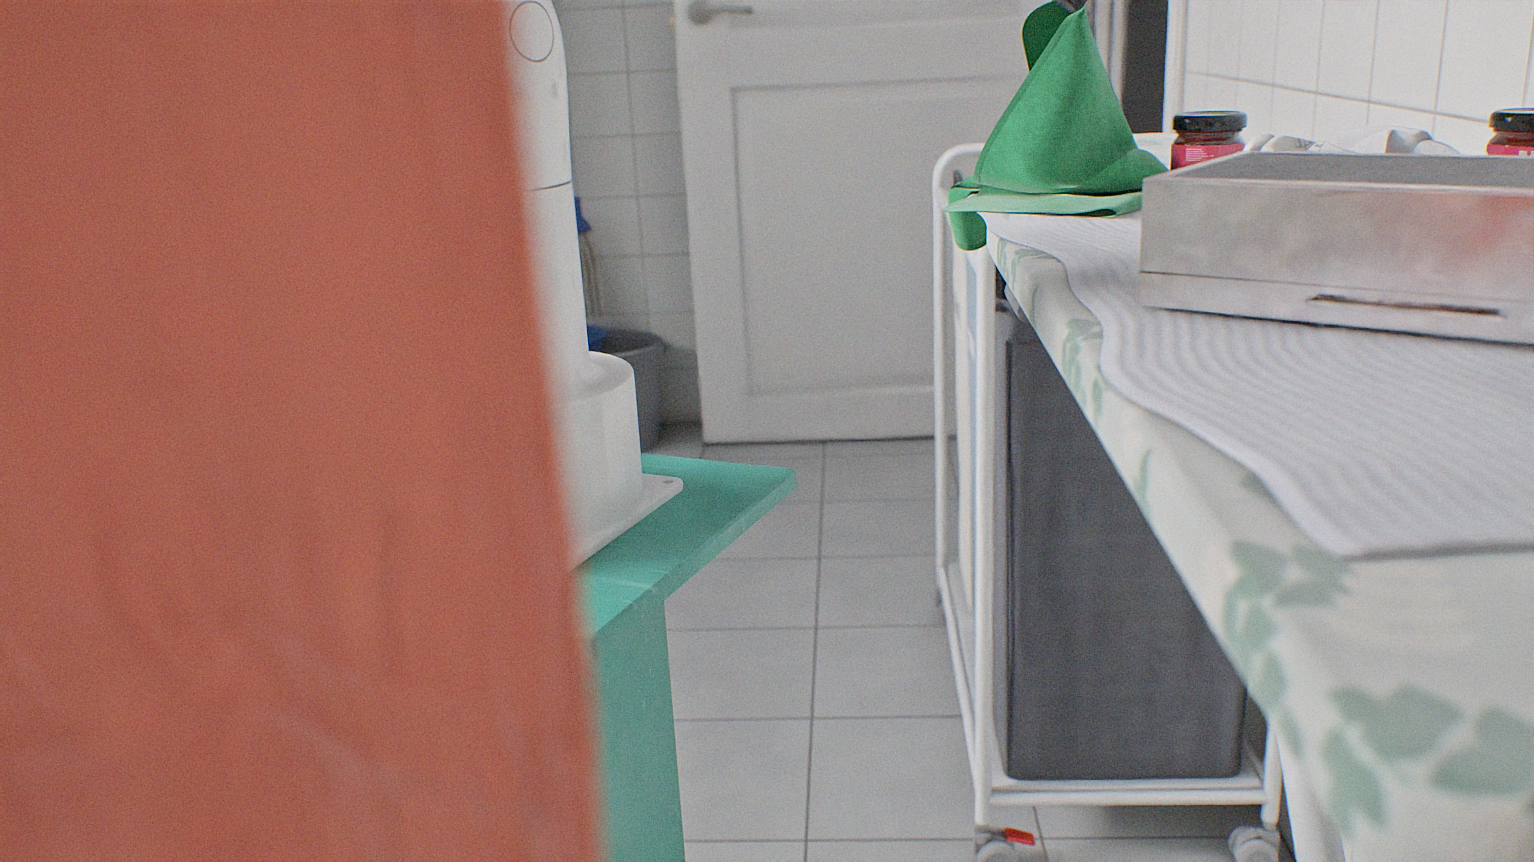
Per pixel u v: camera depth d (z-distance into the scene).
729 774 1.791
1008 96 2.879
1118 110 0.833
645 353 3.060
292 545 0.149
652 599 0.581
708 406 3.146
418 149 0.131
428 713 0.151
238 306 0.139
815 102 2.904
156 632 0.161
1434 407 0.390
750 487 0.698
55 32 0.137
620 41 3.070
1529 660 0.244
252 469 0.148
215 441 0.150
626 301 3.273
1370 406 0.394
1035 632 1.484
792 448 3.130
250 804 0.172
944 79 2.874
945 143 2.916
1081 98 0.806
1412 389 0.408
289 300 0.137
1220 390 0.415
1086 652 1.485
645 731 0.709
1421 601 0.270
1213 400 0.405
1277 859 1.518
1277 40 1.532
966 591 2.019
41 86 0.138
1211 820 1.637
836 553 2.507
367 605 0.147
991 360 1.357
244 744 0.169
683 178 3.166
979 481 1.401
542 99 0.585
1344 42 1.327
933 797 1.715
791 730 1.893
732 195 2.978
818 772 1.785
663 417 3.367
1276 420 0.383
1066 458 1.408
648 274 3.247
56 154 0.141
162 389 0.151
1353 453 0.345
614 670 0.672
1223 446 0.361
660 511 0.670
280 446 0.143
